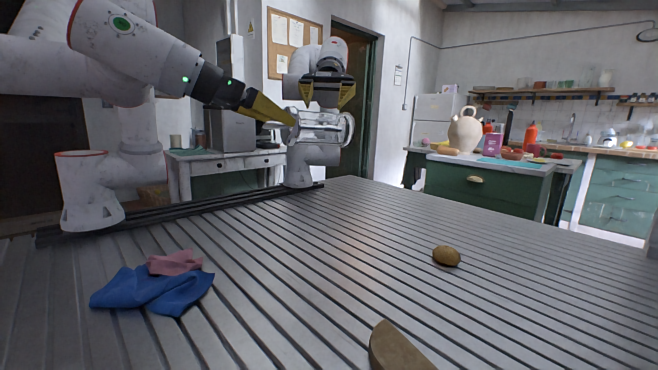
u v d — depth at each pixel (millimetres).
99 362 408
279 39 2269
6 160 2604
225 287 592
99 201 786
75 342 440
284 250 767
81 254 696
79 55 398
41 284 576
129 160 809
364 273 671
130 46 355
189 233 837
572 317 545
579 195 2835
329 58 693
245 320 502
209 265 672
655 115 2766
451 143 1793
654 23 2683
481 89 3631
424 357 406
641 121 2839
